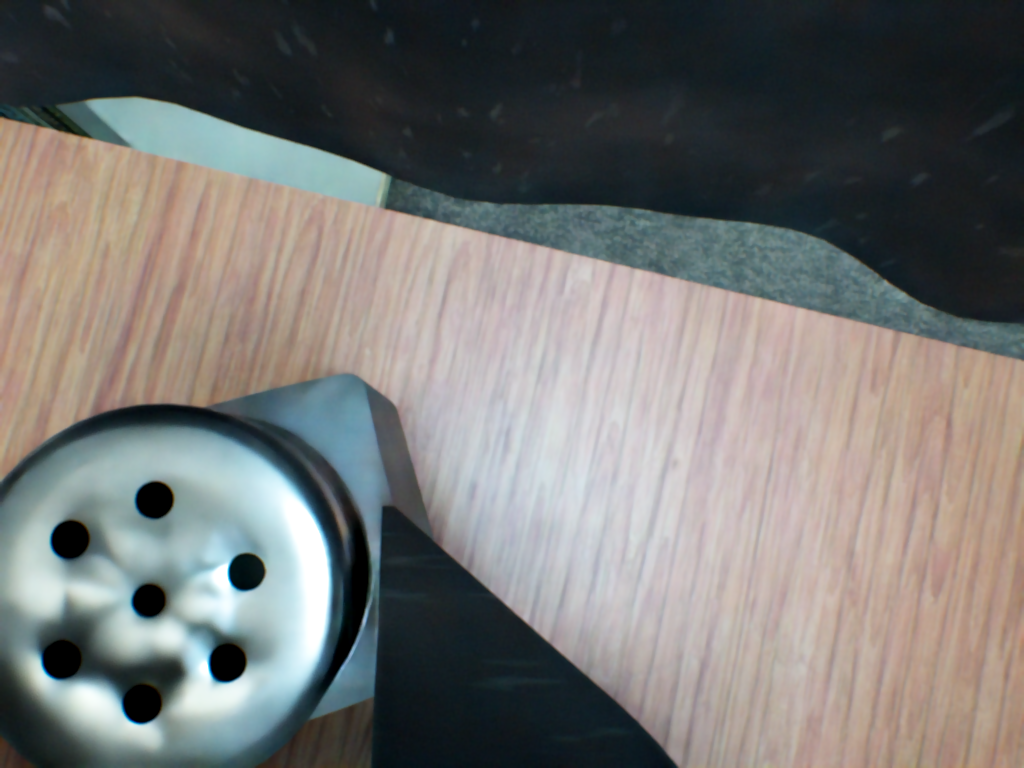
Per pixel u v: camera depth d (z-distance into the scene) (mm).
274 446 89
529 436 185
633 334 188
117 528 86
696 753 181
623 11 109
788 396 188
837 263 1035
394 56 128
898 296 1035
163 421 88
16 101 184
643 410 186
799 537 185
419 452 184
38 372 182
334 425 118
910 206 159
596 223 1028
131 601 86
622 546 184
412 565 87
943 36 107
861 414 188
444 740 55
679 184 171
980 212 148
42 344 182
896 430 188
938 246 166
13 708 85
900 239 172
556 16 110
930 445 188
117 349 183
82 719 85
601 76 127
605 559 183
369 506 114
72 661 101
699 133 146
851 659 183
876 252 183
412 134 157
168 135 392
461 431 184
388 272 187
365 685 116
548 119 143
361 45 128
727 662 182
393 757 53
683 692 182
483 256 188
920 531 186
